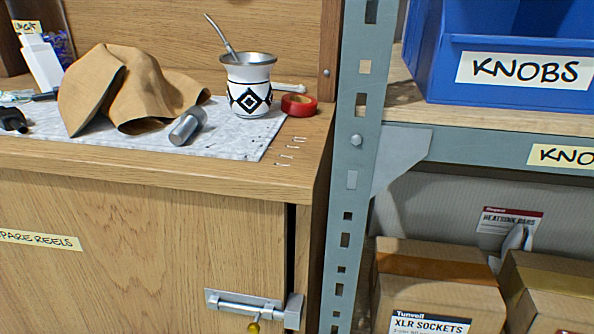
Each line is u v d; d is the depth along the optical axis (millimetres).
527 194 655
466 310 482
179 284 477
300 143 442
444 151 322
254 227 403
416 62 387
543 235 692
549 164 309
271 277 438
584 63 288
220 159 397
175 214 416
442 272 535
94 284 514
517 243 629
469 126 306
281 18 712
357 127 321
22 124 430
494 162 318
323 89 585
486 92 312
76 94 442
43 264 513
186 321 516
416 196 698
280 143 440
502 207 677
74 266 501
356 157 336
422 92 349
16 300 575
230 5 718
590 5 330
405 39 493
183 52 786
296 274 456
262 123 490
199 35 760
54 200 443
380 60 289
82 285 520
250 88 469
